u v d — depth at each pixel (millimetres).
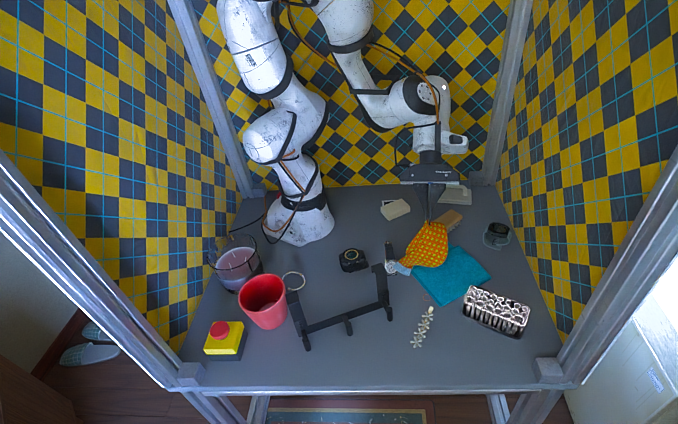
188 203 903
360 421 1334
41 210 474
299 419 1359
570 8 672
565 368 676
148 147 759
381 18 898
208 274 986
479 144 1124
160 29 821
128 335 631
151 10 791
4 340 1439
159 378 743
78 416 1447
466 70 976
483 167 1164
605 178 591
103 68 645
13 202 439
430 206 854
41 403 1189
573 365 652
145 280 729
